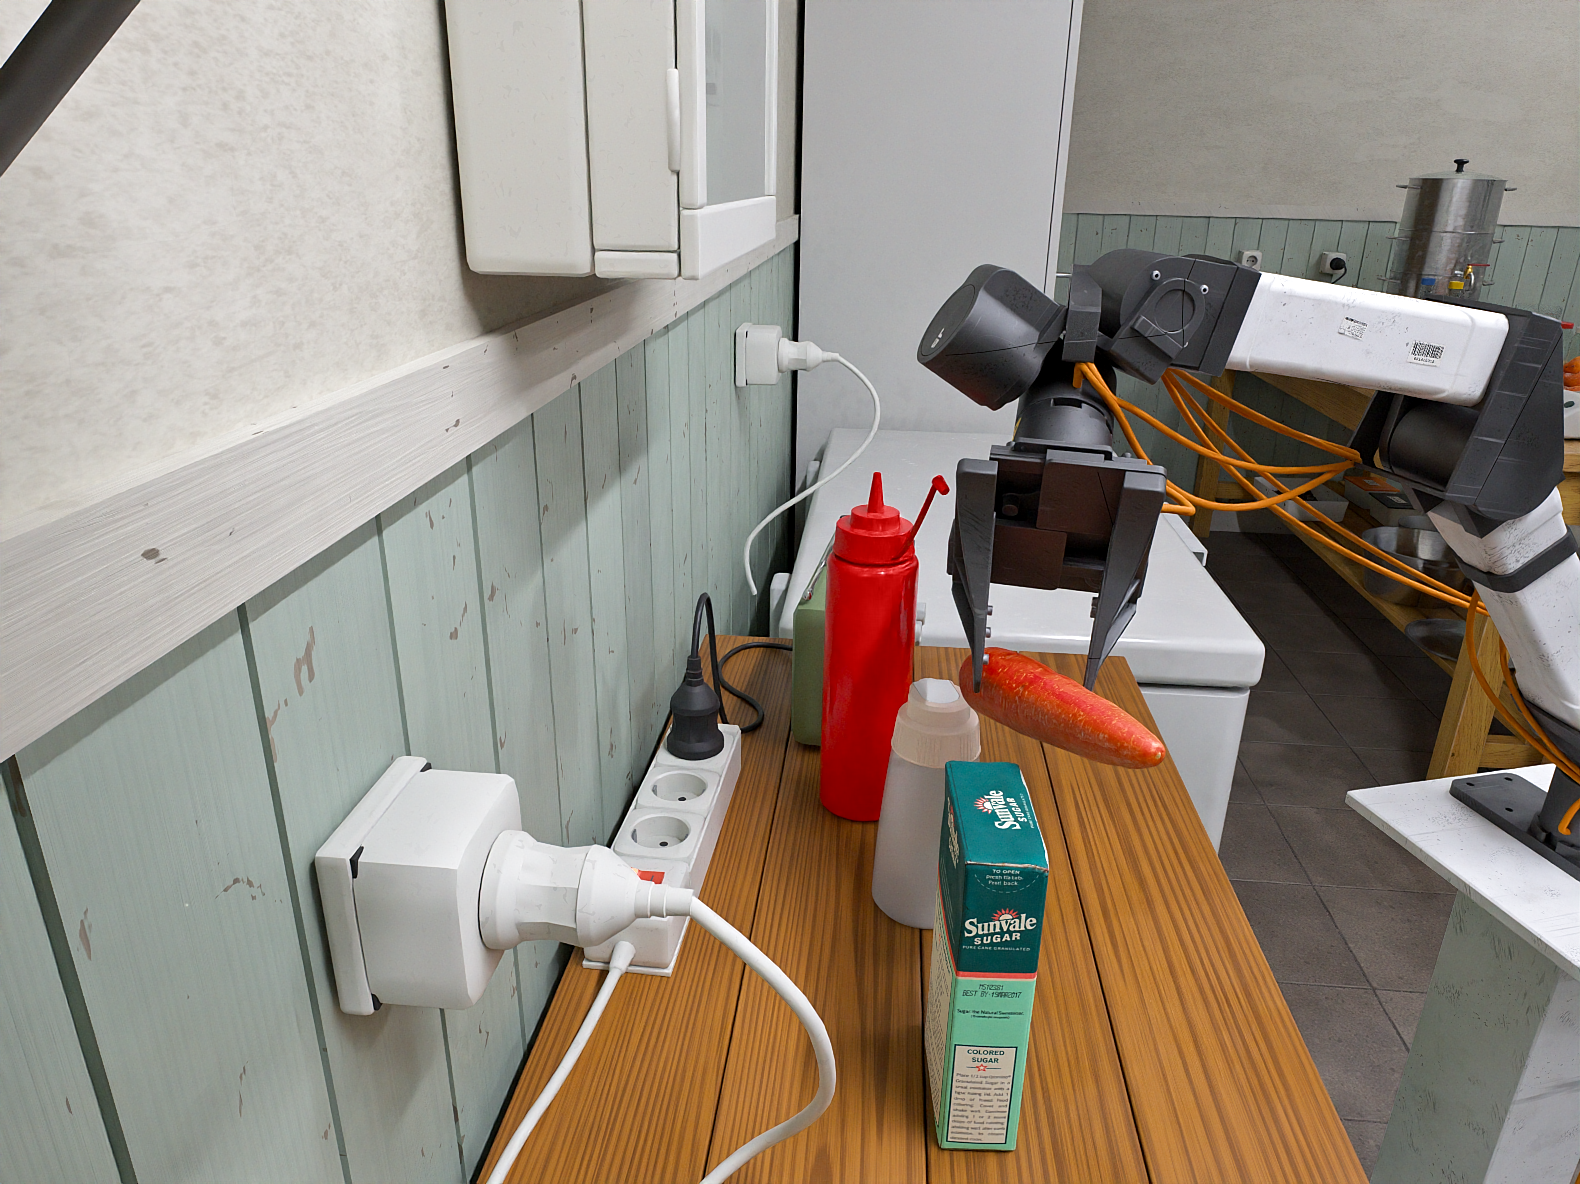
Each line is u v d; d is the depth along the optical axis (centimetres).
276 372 34.6
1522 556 69.8
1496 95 371.2
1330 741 272.7
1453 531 71.8
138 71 27.6
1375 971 193.1
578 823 73.5
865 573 74.7
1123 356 60.1
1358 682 305.3
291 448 33.8
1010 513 59.4
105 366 27.0
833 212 204.3
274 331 34.4
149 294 28.5
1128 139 387.2
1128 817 83.3
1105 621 56.0
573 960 67.1
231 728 32.9
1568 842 81.1
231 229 31.9
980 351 60.2
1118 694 103.1
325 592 38.2
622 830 73.2
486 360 49.8
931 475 180.7
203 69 30.2
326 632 38.4
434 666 48.1
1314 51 371.6
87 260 26.2
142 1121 29.5
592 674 75.2
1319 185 386.8
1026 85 193.4
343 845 38.0
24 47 11.7
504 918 39.6
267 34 33.1
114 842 27.9
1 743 22.9
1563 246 386.2
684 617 110.4
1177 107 382.0
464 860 38.3
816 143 200.1
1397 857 226.1
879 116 197.5
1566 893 78.5
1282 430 71.9
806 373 215.8
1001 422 215.8
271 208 33.9
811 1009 41.8
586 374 66.5
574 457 68.2
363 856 38.0
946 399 215.1
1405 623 283.9
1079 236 400.5
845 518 77.7
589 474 71.8
